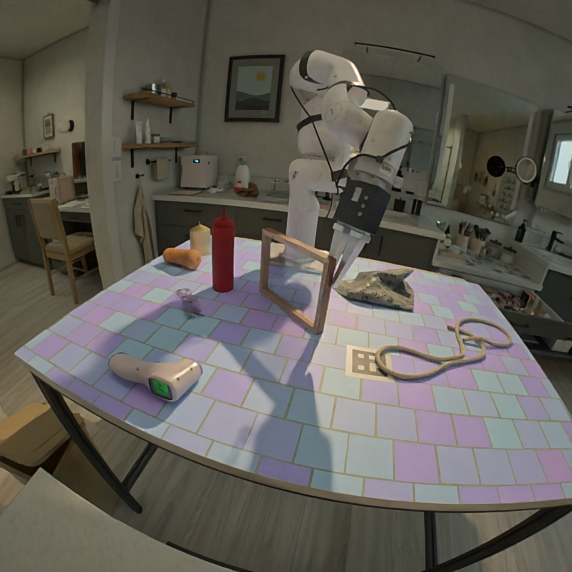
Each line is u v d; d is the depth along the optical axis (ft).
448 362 1.602
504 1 2.904
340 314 2.095
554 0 2.178
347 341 1.801
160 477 3.104
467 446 1.067
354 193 1.535
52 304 6.323
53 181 6.638
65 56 5.575
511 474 0.888
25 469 1.806
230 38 4.980
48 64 5.745
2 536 0.441
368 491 0.902
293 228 2.746
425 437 1.135
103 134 3.475
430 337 1.902
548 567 1.683
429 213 5.928
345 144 2.360
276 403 1.300
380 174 1.407
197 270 2.558
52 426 1.891
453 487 0.884
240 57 5.126
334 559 2.358
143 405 1.168
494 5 3.168
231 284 2.239
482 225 5.691
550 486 0.780
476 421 1.202
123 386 1.245
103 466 2.002
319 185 2.523
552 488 0.767
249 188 5.366
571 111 3.482
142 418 1.102
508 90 4.140
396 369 1.578
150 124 4.532
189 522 2.621
